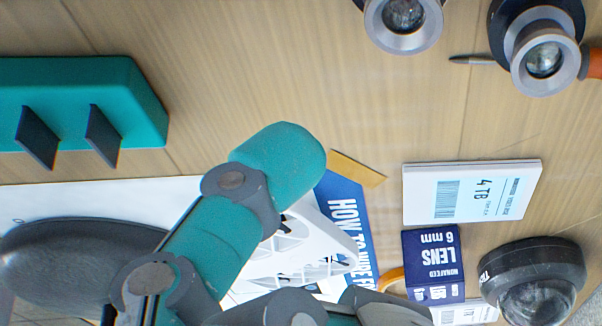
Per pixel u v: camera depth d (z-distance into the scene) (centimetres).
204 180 12.7
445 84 28.3
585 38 26.5
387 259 47.7
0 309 181.4
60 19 22.2
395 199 38.4
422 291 42.0
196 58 24.8
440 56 26.4
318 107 28.8
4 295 183.7
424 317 9.9
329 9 23.2
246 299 52.4
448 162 34.8
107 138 24.9
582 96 30.5
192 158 31.5
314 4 22.9
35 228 34.9
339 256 45.9
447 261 41.8
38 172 31.1
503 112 30.9
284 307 7.8
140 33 23.2
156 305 10.3
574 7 23.0
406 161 34.3
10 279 37.1
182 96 26.9
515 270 46.0
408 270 41.5
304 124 29.9
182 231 11.7
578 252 48.2
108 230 35.6
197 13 22.7
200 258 11.4
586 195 41.2
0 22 22.0
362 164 34.0
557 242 46.8
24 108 23.6
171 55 24.5
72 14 22.0
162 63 24.9
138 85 24.6
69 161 30.5
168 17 22.7
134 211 35.8
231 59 25.1
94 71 23.5
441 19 20.0
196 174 33.0
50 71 23.3
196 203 12.3
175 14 22.6
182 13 22.6
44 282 37.4
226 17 23.0
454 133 32.2
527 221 44.1
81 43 23.4
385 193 37.5
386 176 35.6
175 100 27.1
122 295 10.6
